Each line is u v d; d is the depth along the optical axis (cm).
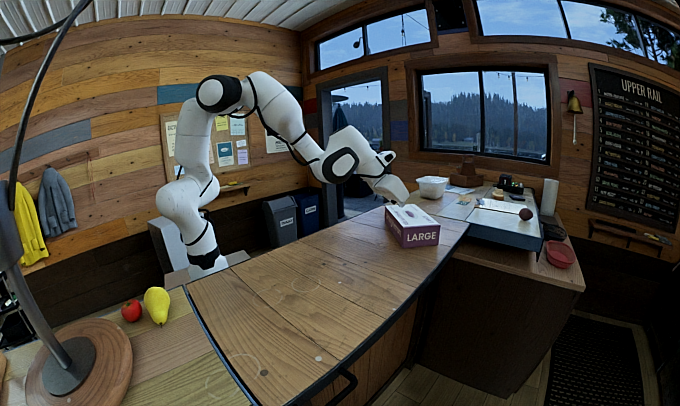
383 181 68.8
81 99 107.9
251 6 183.4
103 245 157.1
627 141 70.0
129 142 163.6
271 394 26.4
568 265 65.4
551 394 71.3
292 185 331.4
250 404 24.3
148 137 178.2
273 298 49.4
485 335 91.5
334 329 40.0
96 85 116.2
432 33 163.7
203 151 58.3
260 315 43.8
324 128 302.1
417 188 231.6
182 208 56.5
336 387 62.7
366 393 84.1
